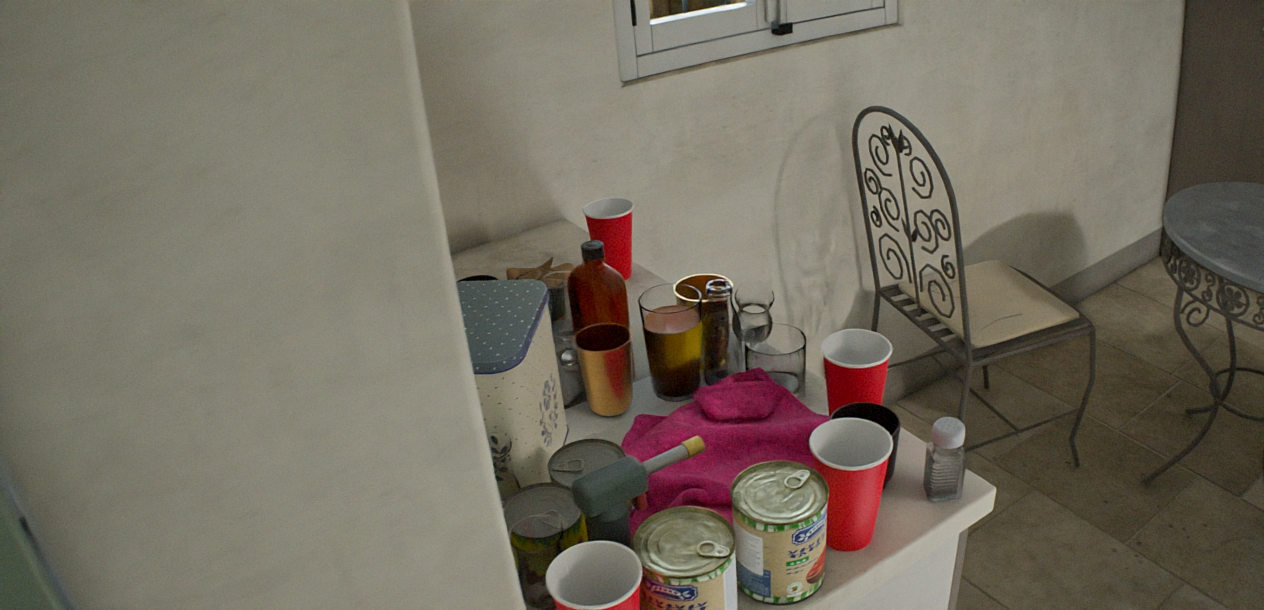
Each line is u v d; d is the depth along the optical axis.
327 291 0.505
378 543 0.584
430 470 0.586
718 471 1.142
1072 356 2.981
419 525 0.597
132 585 0.492
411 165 0.507
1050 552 2.203
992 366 2.972
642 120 1.973
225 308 0.474
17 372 0.414
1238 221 2.087
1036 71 2.675
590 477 0.916
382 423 0.555
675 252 2.153
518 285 1.185
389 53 0.476
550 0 1.754
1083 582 2.096
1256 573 2.010
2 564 0.397
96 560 0.473
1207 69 3.086
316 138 0.471
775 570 0.941
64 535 0.457
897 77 2.350
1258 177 3.039
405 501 0.584
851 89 2.275
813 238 2.387
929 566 1.084
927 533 1.043
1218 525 2.188
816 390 1.319
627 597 0.819
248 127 0.447
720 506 1.092
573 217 1.966
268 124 0.453
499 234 1.882
